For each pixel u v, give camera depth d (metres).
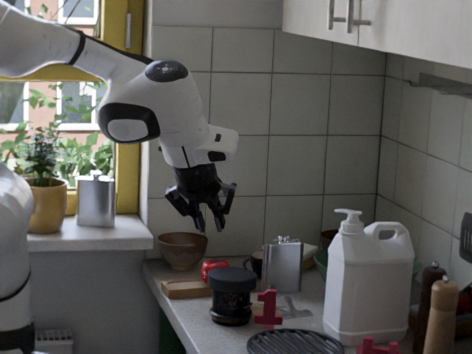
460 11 1.327
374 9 1.616
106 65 1.633
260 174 2.278
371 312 1.752
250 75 2.219
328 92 2.281
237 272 1.857
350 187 2.351
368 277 1.734
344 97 2.296
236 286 1.803
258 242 2.314
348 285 1.734
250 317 1.859
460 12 1.327
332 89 2.283
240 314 1.830
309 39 2.240
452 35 1.352
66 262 2.200
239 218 2.287
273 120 2.258
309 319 1.892
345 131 2.315
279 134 2.270
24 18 1.514
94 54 1.616
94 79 2.214
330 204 2.346
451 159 1.995
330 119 2.298
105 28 2.174
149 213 2.223
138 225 2.208
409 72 2.182
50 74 2.183
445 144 2.019
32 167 2.124
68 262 2.202
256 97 2.235
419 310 1.713
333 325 1.777
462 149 1.948
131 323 2.277
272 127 2.261
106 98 1.564
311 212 2.336
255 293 2.038
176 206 1.708
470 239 1.821
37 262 2.181
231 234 2.290
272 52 2.222
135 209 2.313
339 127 2.308
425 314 1.700
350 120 2.313
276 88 2.243
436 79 2.046
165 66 1.537
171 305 1.938
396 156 2.258
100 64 1.630
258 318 1.816
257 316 1.816
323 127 2.297
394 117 2.266
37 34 1.515
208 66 2.187
